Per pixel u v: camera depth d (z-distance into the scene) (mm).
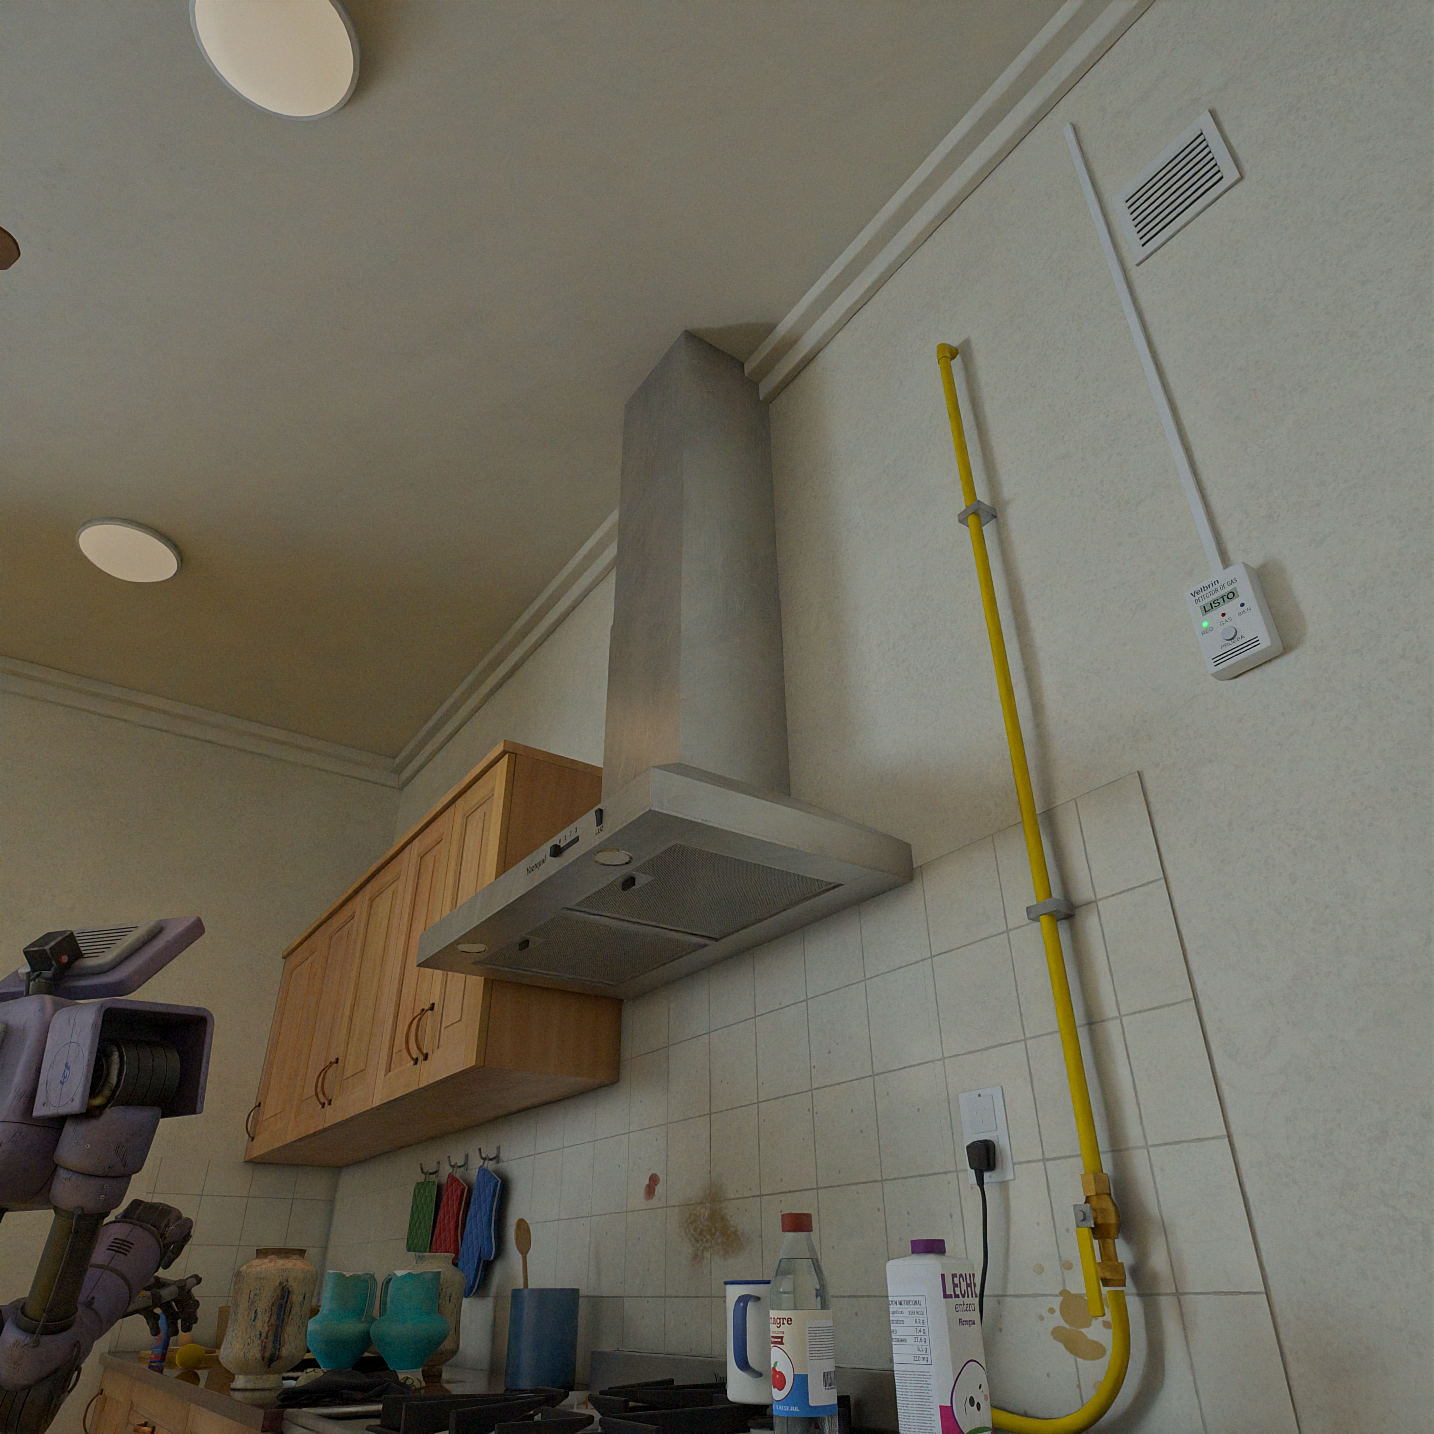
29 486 2862
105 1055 1598
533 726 3239
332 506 2953
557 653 3246
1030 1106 1293
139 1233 1910
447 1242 2553
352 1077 2670
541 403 2621
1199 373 1408
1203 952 1164
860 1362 1401
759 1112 1741
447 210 2147
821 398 2285
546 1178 2306
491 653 3597
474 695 3779
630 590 2237
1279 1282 998
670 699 1913
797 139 2022
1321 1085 1019
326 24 1788
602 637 2967
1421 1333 890
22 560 3150
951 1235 1336
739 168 2074
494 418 2664
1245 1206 1043
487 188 2106
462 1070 2045
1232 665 1206
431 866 2604
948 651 1682
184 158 2038
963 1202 1336
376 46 1859
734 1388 1238
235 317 2376
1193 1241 1074
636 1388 1443
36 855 3470
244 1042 3601
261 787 4030
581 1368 1969
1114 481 1483
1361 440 1179
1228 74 1521
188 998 3557
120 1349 3034
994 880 1451
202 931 2083
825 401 2266
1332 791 1094
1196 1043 1135
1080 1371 1136
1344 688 1115
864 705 1830
